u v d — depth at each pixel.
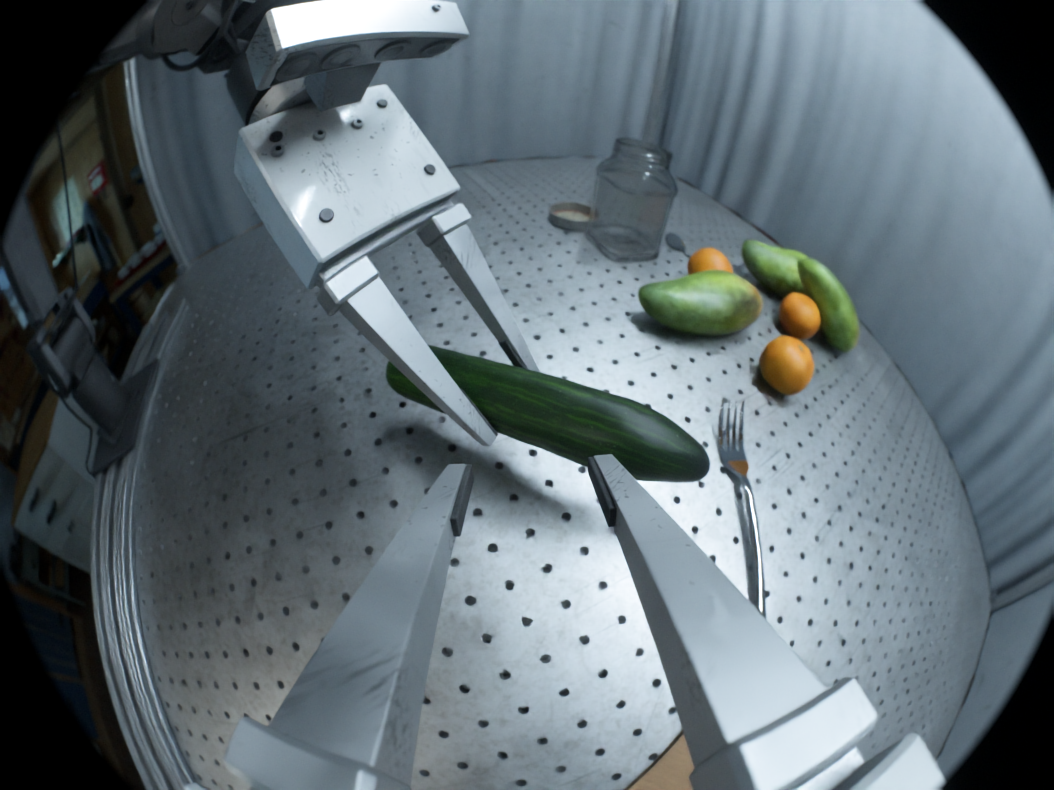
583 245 0.405
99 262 0.756
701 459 0.150
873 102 0.159
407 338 0.139
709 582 0.052
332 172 0.100
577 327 0.311
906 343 0.323
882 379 0.326
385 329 0.131
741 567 0.190
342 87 0.078
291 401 0.244
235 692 0.101
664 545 0.066
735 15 0.247
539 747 0.123
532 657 0.158
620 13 0.369
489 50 0.408
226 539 0.169
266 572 0.164
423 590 0.056
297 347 0.280
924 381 0.300
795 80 0.270
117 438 0.161
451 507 0.088
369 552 0.192
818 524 0.205
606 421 0.152
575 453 0.158
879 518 0.203
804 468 0.236
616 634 0.167
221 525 0.174
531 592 0.181
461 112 0.509
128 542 0.124
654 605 0.055
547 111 0.572
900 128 0.144
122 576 0.096
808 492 0.223
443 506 0.087
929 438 0.267
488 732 0.127
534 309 0.322
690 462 0.148
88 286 0.717
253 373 0.259
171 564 0.140
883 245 0.306
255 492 0.195
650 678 0.149
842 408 0.281
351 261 0.120
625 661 0.157
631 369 0.285
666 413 0.261
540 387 0.165
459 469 0.110
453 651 0.156
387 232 0.131
